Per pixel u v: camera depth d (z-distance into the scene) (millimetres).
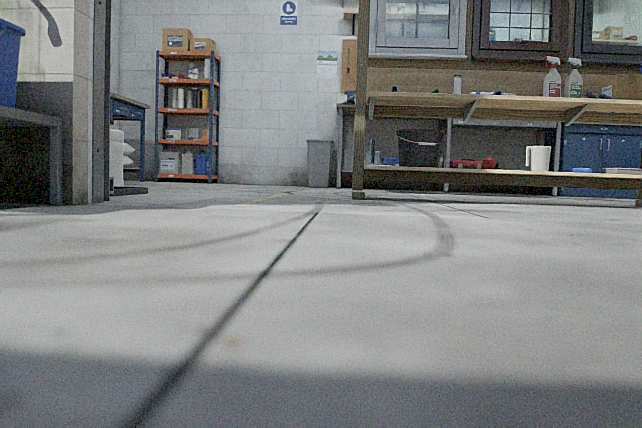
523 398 283
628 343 386
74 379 289
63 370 301
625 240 1131
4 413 243
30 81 1635
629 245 1037
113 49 5675
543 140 5594
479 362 339
